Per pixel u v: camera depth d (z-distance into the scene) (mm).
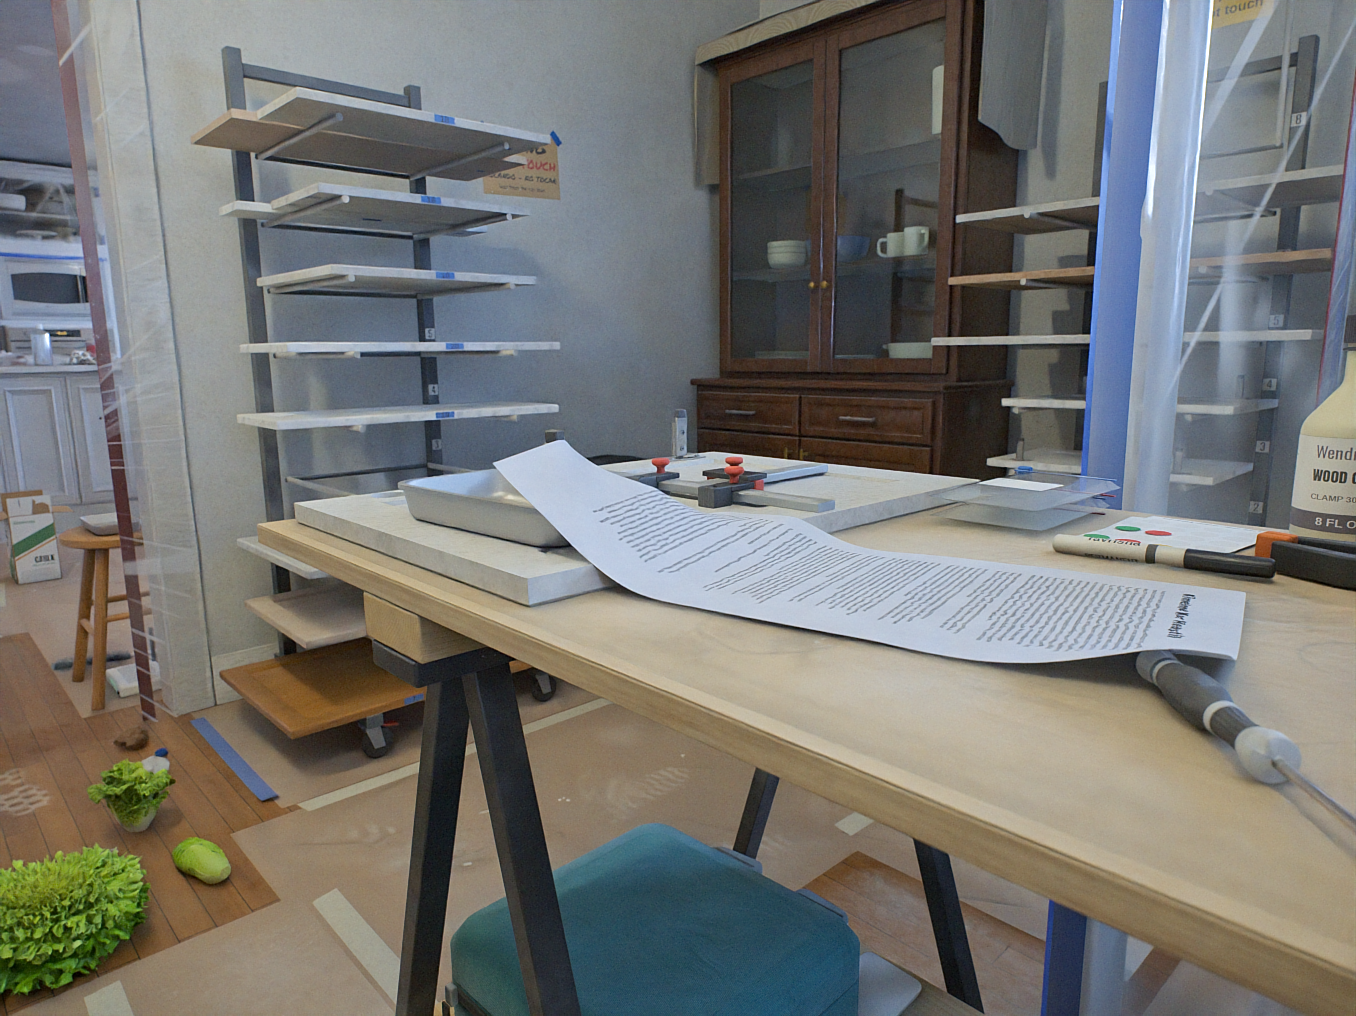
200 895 1554
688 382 3494
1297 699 374
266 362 2272
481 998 788
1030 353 2885
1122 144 831
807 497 741
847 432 2884
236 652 2428
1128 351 852
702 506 768
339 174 2466
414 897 751
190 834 1753
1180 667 362
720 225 3353
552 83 2900
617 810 1823
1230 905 237
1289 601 517
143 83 2107
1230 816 282
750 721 359
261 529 785
